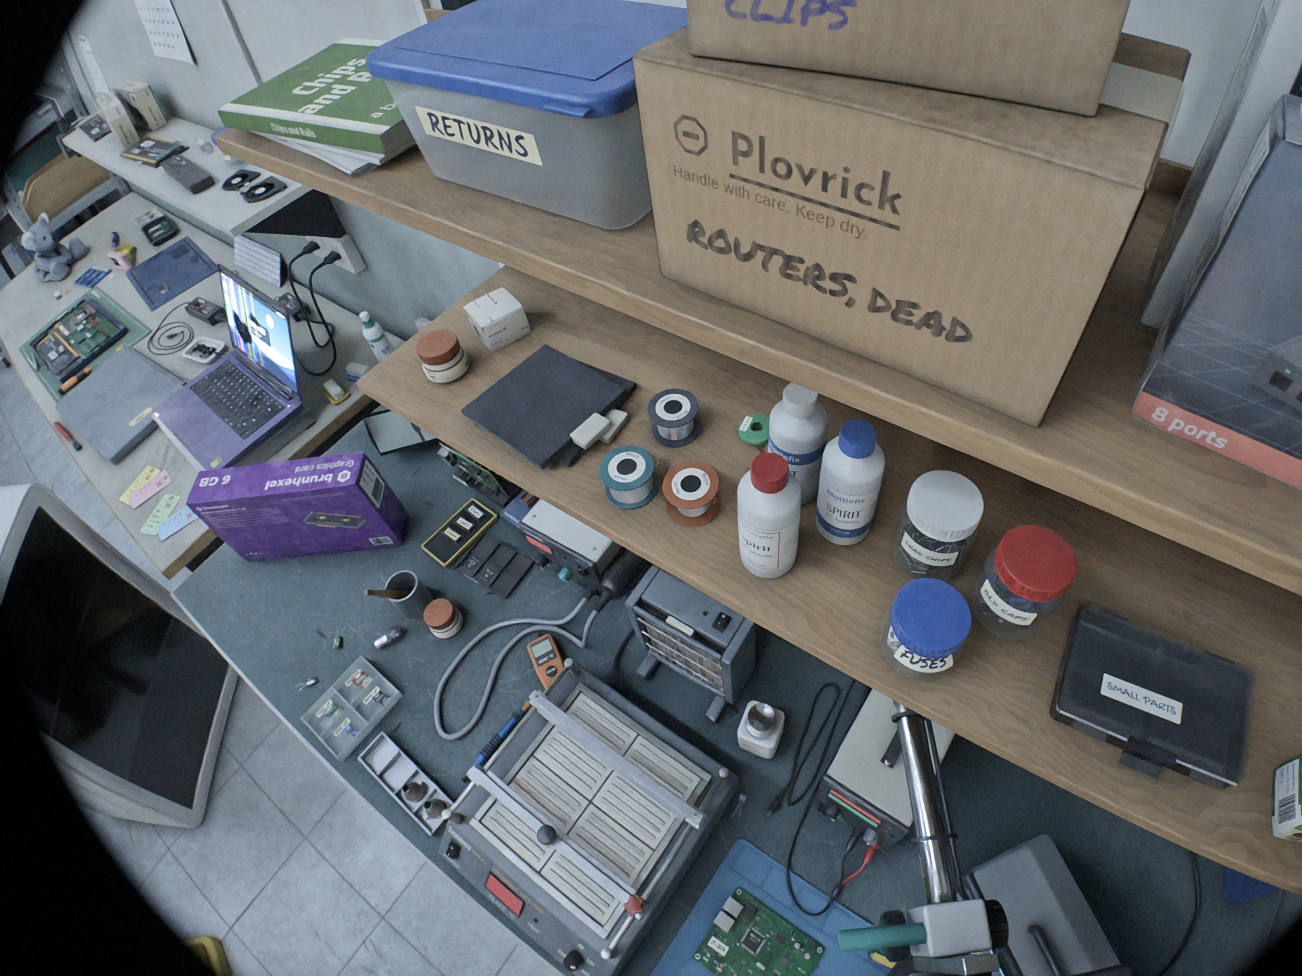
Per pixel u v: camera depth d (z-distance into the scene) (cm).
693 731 93.3
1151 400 27.6
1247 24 38.2
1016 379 27.3
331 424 138.2
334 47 57.6
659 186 31.9
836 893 78.3
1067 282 23.2
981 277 25.1
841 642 54.9
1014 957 60.9
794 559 59.0
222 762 159.5
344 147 46.9
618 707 89.0
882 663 53.6
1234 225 21.2
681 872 76.5
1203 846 42.6
